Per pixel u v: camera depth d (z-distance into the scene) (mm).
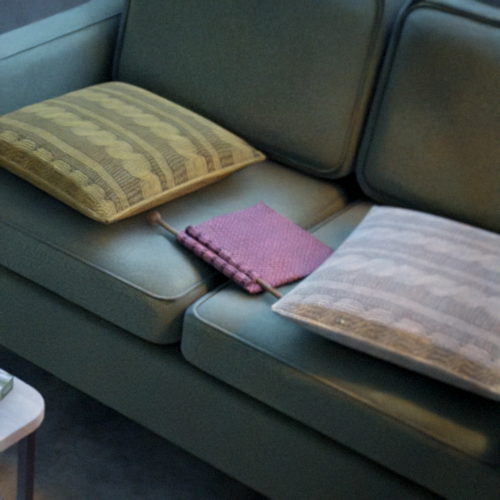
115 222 2251
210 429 2156
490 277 1926
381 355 1891
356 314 1892
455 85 2172
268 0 2355
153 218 2239
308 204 2359
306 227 2327
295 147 2402
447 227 2056
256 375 2002
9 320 2408
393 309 1881
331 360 1949
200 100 2497
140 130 2292
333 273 1958
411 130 2244
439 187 2226
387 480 1946
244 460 2128
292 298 1941
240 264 2112
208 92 2482
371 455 1907
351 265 1965
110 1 2666
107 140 2262
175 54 2510
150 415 2242
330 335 1921
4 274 2377
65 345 2326
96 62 2632
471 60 2150
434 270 1938
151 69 2550
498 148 2155
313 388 1936
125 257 2171
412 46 2219
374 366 1929
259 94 2417
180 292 2120
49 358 2369
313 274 1981
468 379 1810
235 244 2179
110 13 2638
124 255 2175
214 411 2134
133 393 2251
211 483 2366
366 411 1887
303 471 2050
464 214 2211
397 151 2266
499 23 2147
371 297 1901
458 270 1939
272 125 2417
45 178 2246
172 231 2209
